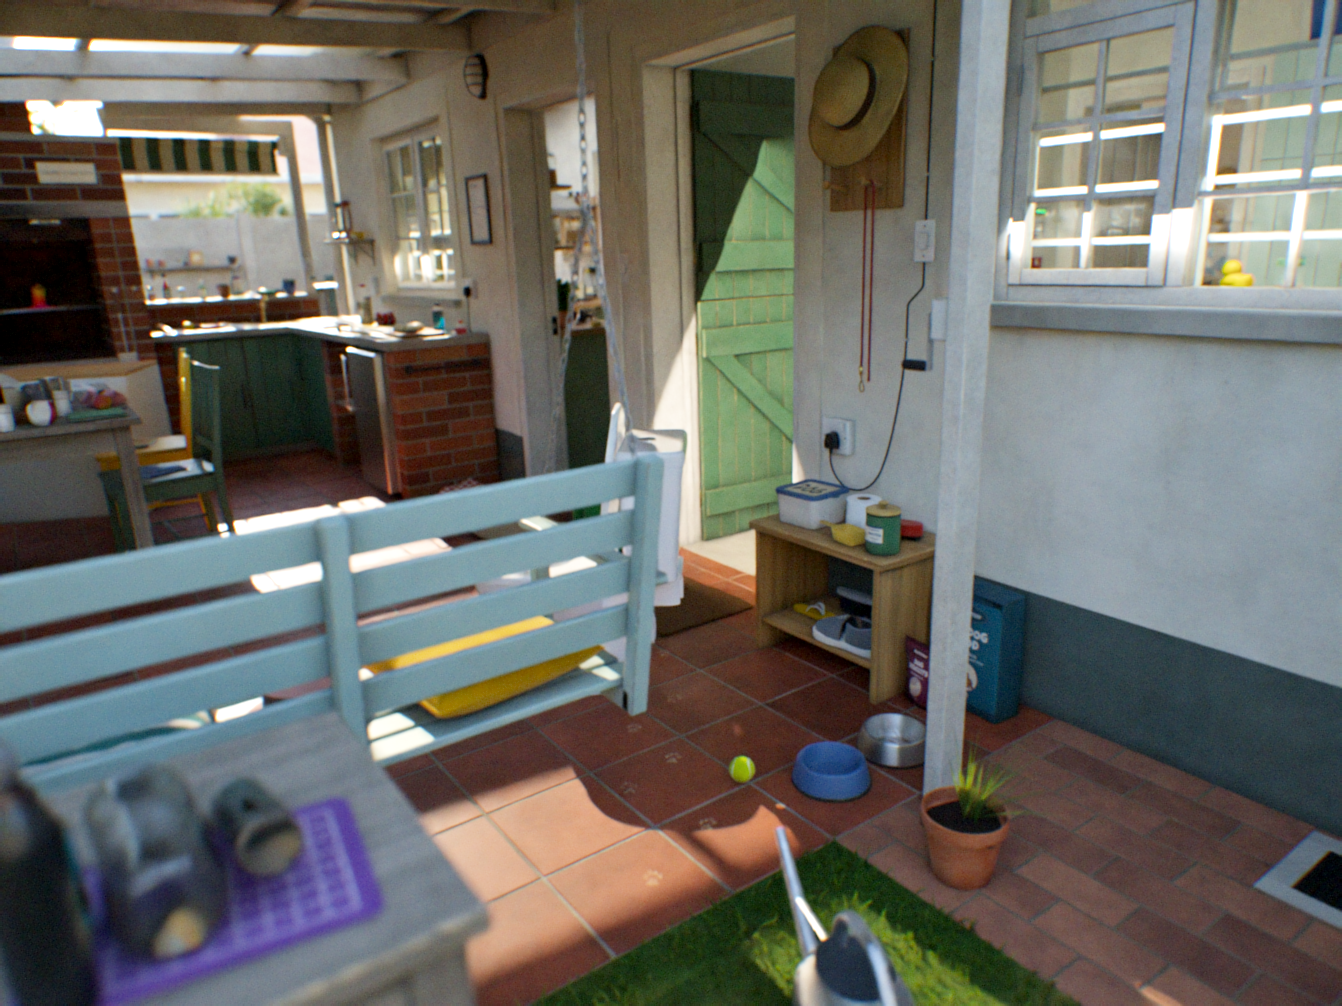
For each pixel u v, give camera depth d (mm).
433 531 1528
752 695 2810
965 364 1908
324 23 4239
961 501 1998
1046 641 2590
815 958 1594
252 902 873
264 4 4080
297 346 6509
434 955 833
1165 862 2001
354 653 1482
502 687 1803
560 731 2640
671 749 2524
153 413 5366
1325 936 1778
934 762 2184
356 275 6905
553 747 2557
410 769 2473
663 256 3848
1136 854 2030
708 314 4014
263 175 6643
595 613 1820
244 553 1355
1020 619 2538
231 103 6201
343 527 1388
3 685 1231
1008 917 1857
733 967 1755
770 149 4007
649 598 1827
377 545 1477
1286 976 1686
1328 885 1909
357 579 1480
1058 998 1657
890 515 2605
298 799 1042
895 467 2933
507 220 4766
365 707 1581
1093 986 1680
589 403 5386
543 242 4847
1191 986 1672
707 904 1924
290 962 800
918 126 2621
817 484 3027
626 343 4071
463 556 1581
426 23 4616
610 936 1845
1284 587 2065
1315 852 2009
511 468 5285
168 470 4057
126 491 3734
